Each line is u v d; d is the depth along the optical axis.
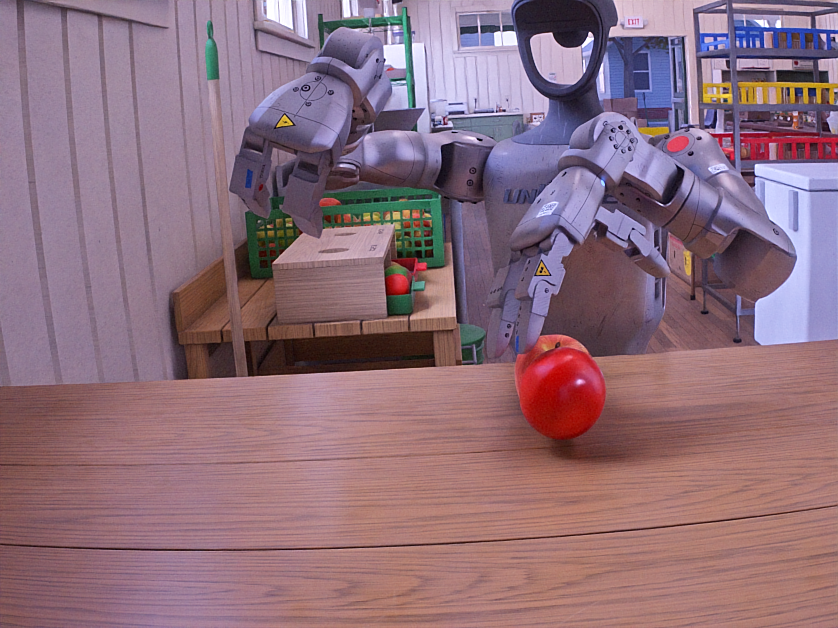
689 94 14.627
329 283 1.947
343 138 0.783
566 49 14.479
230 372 2.309
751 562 0.513
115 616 0.496
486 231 7.967
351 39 0.812
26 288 1.262
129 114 1.751
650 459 0.684
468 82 14.630
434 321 1.947
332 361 3.441
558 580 0.519
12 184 1.223
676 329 4.417
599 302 1.013
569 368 0.694
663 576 0.511
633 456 0.692
